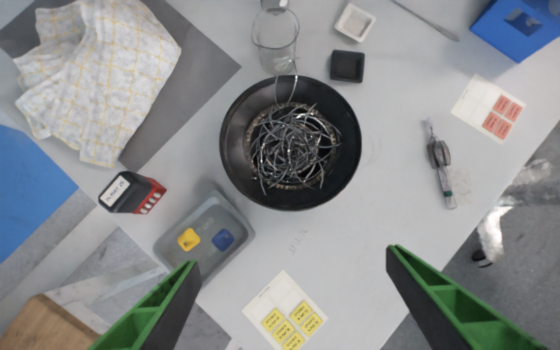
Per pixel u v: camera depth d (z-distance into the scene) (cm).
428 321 7.6
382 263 34.5
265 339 33.1
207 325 93.9
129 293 119.0
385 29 39.2
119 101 34.5
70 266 120.2
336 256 34.5
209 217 34.7
